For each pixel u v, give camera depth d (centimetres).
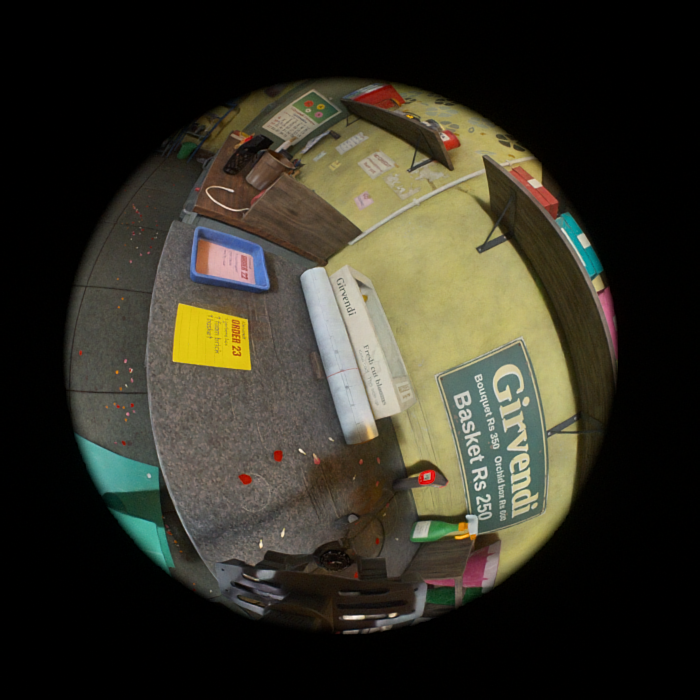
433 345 62.1
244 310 38.8
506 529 38.1
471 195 51.2
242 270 40.7
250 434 30.5
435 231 60.9
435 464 58.8
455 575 28.1
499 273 49.1
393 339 65.0
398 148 66.6
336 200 87.2
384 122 61.1
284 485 30.8
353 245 80.5
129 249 70.5
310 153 104.5
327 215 61.7
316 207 57.2
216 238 36.1
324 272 53.4
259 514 24.8
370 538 38.5
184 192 112.9
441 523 48.3
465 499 49.8
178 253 29.1
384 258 72.4
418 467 62.0
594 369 21.2
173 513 54.2
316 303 50.4
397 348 64.8
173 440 20.5
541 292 40.8
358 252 79.0
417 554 46.6
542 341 41.3
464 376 54.9
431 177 59.4
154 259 87.2
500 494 42.9
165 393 22.0
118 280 64.2
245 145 43.6
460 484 52.8
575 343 30.0
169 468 18.2
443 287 60.2
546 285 37.8
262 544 21.9
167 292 26.1
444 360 59.9
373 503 44.9
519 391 44.5
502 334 49.4
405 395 55.7
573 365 33.8
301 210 56.7
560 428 34.6
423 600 5.7
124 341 65.0
